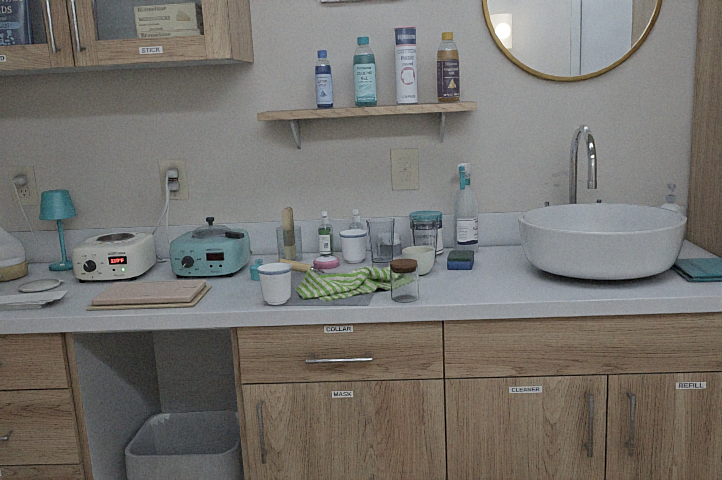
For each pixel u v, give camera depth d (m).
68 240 2.191
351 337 1.641
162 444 2.085
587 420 1.657
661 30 1.987
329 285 1.676
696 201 2.011
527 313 1.585
